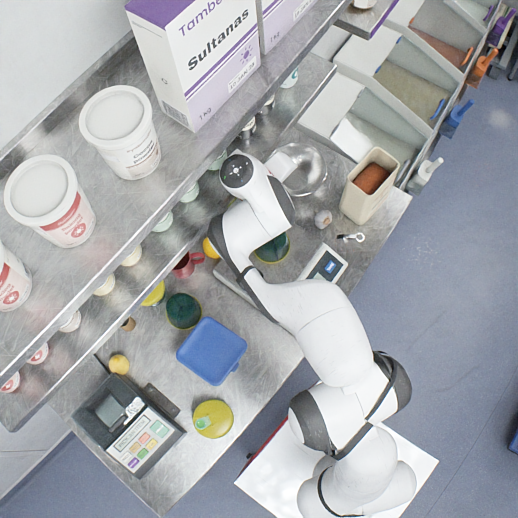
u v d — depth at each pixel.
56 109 0.895
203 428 1.105
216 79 0.804
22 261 0.737
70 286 0.719
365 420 0.643
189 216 1.086
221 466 1.778
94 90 0.951
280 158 1.087
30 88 0.849
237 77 0.856
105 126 0.736
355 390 0.662
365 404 0.649
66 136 0.897
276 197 0.898
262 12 0.828
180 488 1.083
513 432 1.540
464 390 1.722
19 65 0.805
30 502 1.786
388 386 0.654
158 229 1.053
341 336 0.670
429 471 0.982
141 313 1.416
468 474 1.496
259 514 1.616
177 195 0.794
